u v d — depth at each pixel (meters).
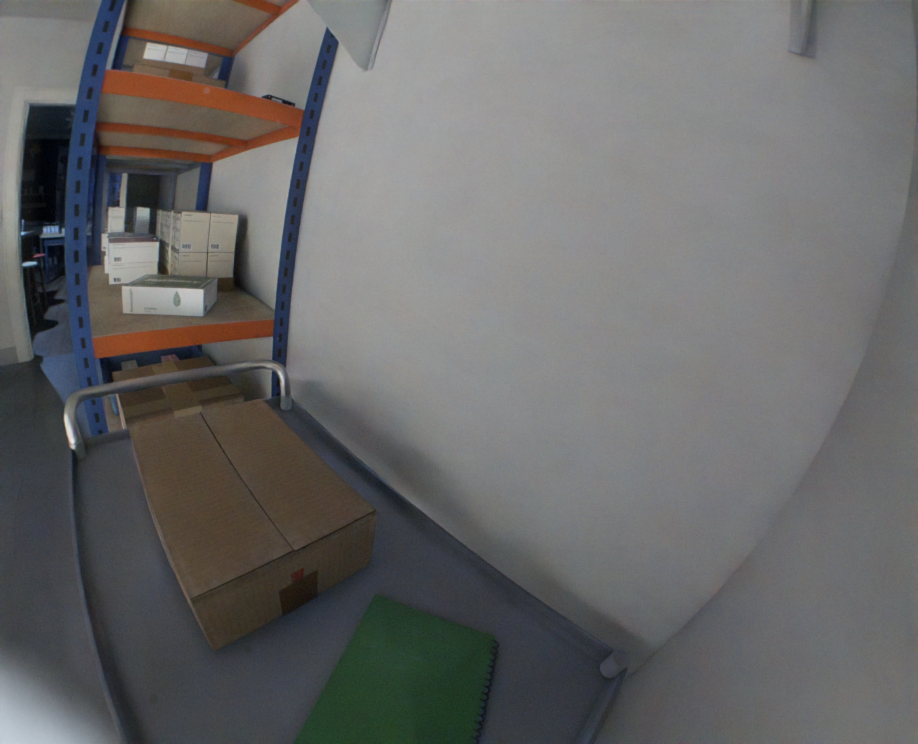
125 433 0.473
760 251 0.234
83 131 0.304
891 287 0.152
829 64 0.133
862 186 0.154
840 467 0.174
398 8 0.423
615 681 0.302
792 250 0.214
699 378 0.292
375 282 0.561
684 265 0.283
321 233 0.642
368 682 0.274
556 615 0.378
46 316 2.552
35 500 0.961
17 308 1.594
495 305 0.428
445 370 0.497
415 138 0.457
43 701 0.413
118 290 0.711
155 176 2.106
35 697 0.405
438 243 0.466
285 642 0.297
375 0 0.414
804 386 0.226
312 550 0.322
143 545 0.333
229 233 0.820
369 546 0.403
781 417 0.244
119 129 0.555
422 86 0.430
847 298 0.187
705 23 0.194
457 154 0.419
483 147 0.393
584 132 0.312
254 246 0.865
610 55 0.267
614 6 0.242
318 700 0.245
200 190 1.125
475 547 0.518
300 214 0.675
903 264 0.135
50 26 0.837
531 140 0.352
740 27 0.174
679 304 0.294
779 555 0.209
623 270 0.323
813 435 0.224
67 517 0.988
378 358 0.586
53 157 3.749
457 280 0.458
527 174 0.366
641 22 0.233
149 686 0.200
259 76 0.776
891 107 0.107
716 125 0.228
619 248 0.321
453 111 0.408
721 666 0.191
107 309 0.579
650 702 0.258
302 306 0.726
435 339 0.499
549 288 0.379
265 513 0.340
